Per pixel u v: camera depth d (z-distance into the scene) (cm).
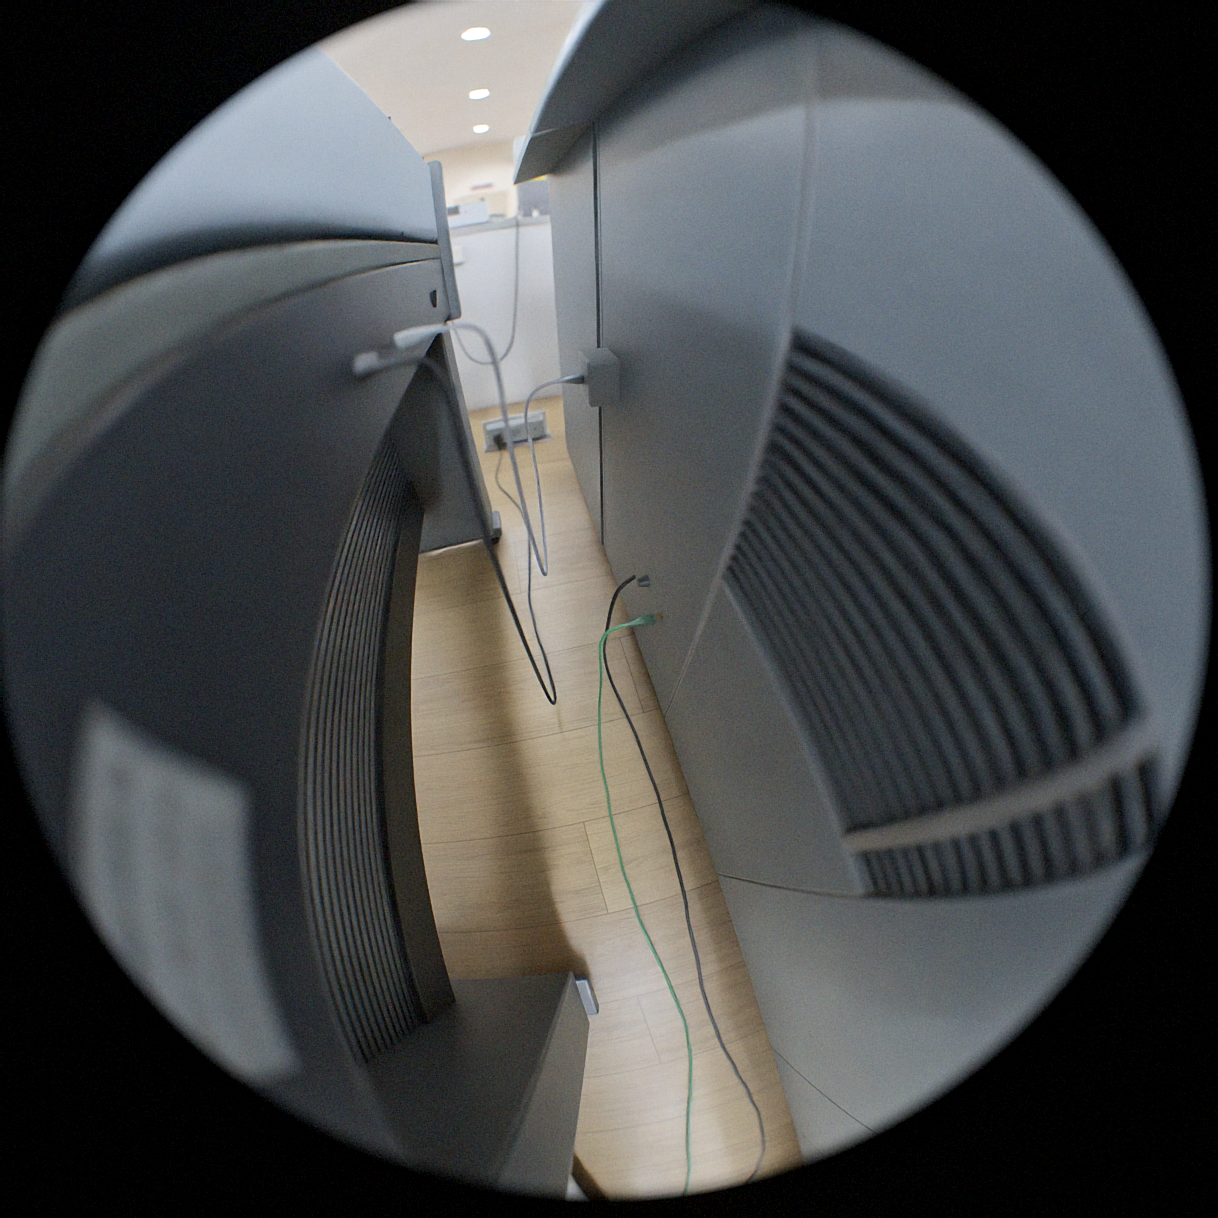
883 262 8.4
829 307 12.7
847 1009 12.5
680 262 23.5
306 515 13.4
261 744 8.0
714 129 11.0
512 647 85.7
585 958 44.5
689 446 33.5
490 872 54.9
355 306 17.8
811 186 9.0
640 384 41.6
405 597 64.4
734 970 40.7
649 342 35.3
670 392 34.1
